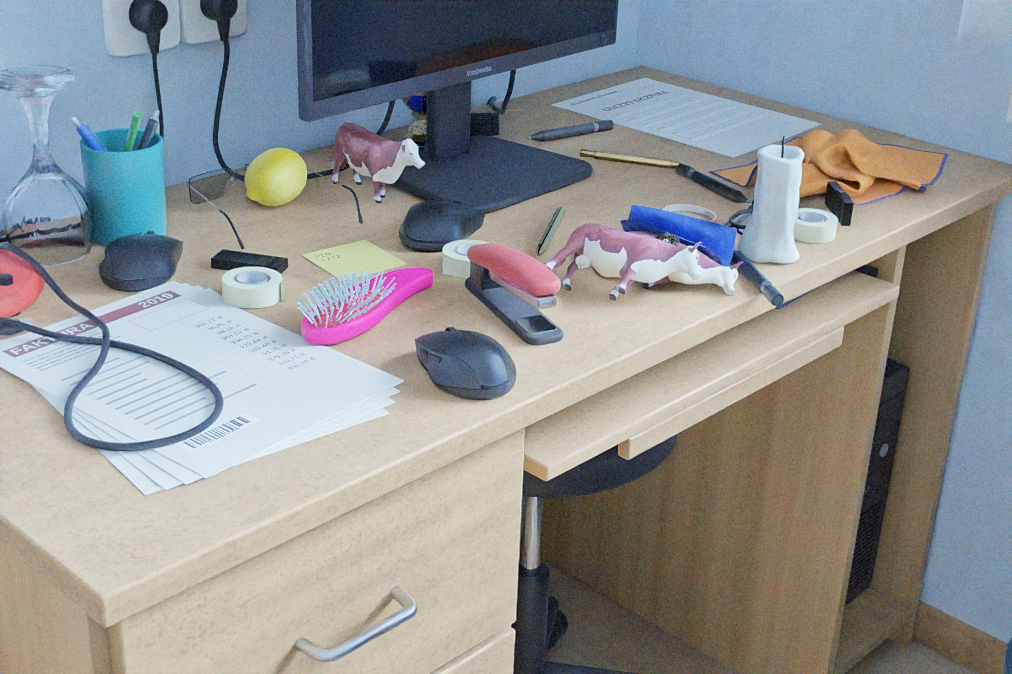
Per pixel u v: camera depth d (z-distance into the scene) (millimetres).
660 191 1626
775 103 1972
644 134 1820
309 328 1223
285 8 1658
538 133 1769
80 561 932
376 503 1079
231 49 1622
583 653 2035
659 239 1378
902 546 2027
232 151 1670
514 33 1619
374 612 1121
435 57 1535
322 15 1397
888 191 1652
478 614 1226
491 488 1179
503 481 1188
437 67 1542
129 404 1120
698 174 1648
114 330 1239
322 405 1130
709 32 2055
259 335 1241
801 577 1875
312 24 1391
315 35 1398
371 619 1121
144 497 1005
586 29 1715
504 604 1250
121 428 1085
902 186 1652
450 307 1316
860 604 2052
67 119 1499
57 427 1089
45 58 1458
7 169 1468
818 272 1443
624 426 1299
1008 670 1608
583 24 1708
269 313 1290
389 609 1133
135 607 920
